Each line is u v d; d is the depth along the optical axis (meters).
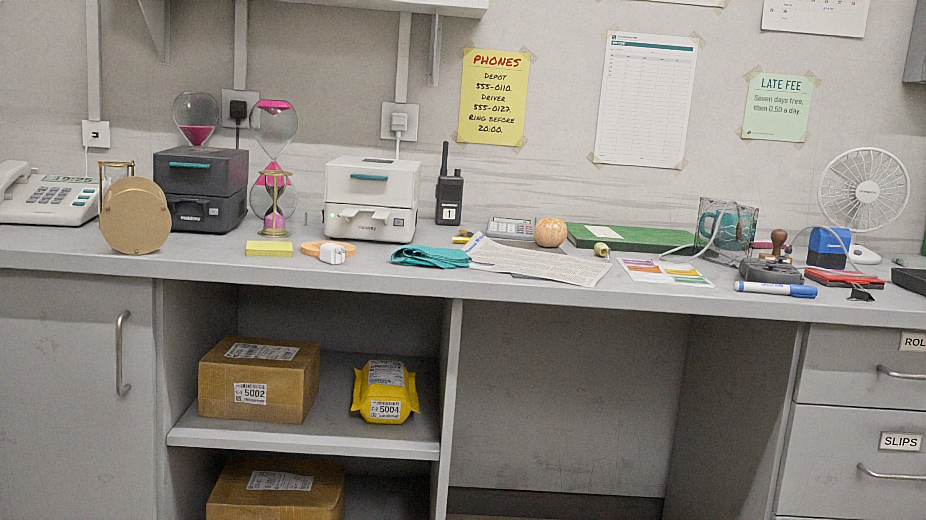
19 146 1.724
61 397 1.276
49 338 1.254
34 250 1.195
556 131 1.757
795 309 1.255
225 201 1.400
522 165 1.771
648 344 1.848
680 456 1.843
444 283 1.226
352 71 1.714
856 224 1.707
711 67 1.739
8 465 1.298
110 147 1.731
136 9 1.671
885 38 1.738
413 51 1.710
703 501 1.681
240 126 1.722
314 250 1.305
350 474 1.890
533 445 1.893
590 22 1.709
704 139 1.773
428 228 1.663
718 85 1.748
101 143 1.718
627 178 1.786
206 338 1.544
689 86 1.745
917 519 1.378
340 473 1.606
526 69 1.725
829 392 1.321
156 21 1.626
